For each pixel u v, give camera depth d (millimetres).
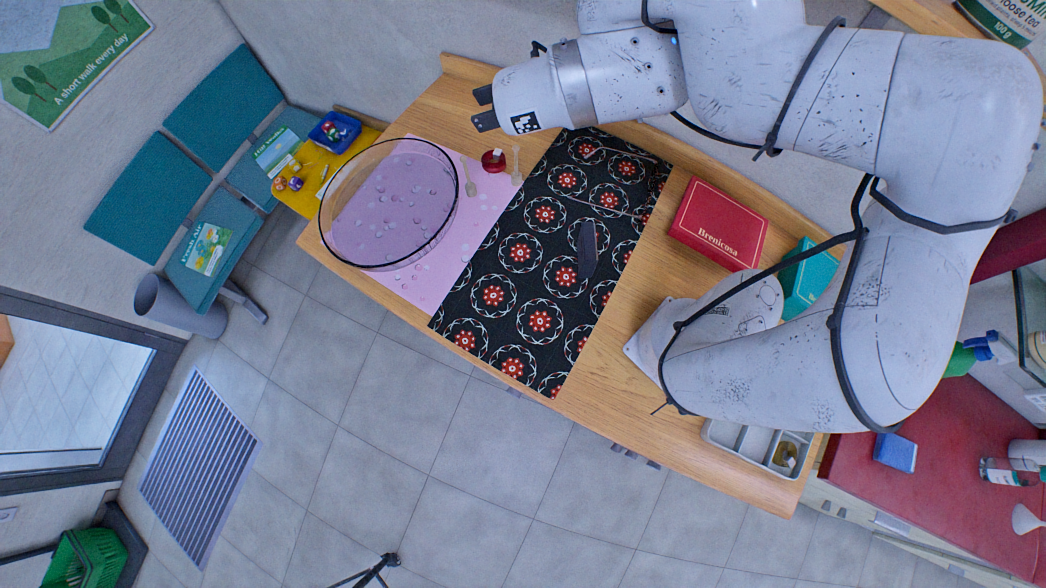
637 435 538
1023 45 122
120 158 828
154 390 1318
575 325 594
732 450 518
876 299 120
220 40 962
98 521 1063
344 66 966
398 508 1270
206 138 1093
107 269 927
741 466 513
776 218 641
